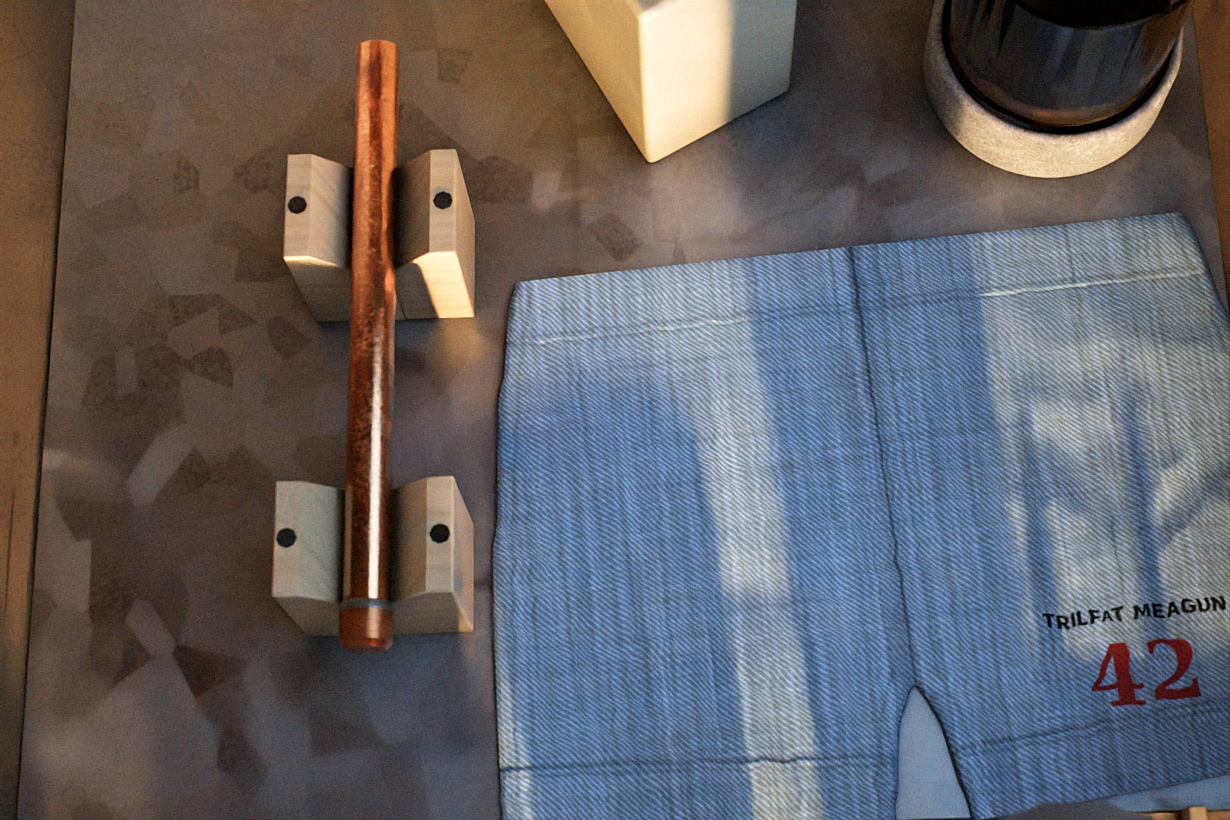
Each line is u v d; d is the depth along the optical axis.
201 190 0.783
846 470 0.736
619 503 0.736
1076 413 0.740
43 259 0.778
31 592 0.737
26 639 0.732
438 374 0.756
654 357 0.752
